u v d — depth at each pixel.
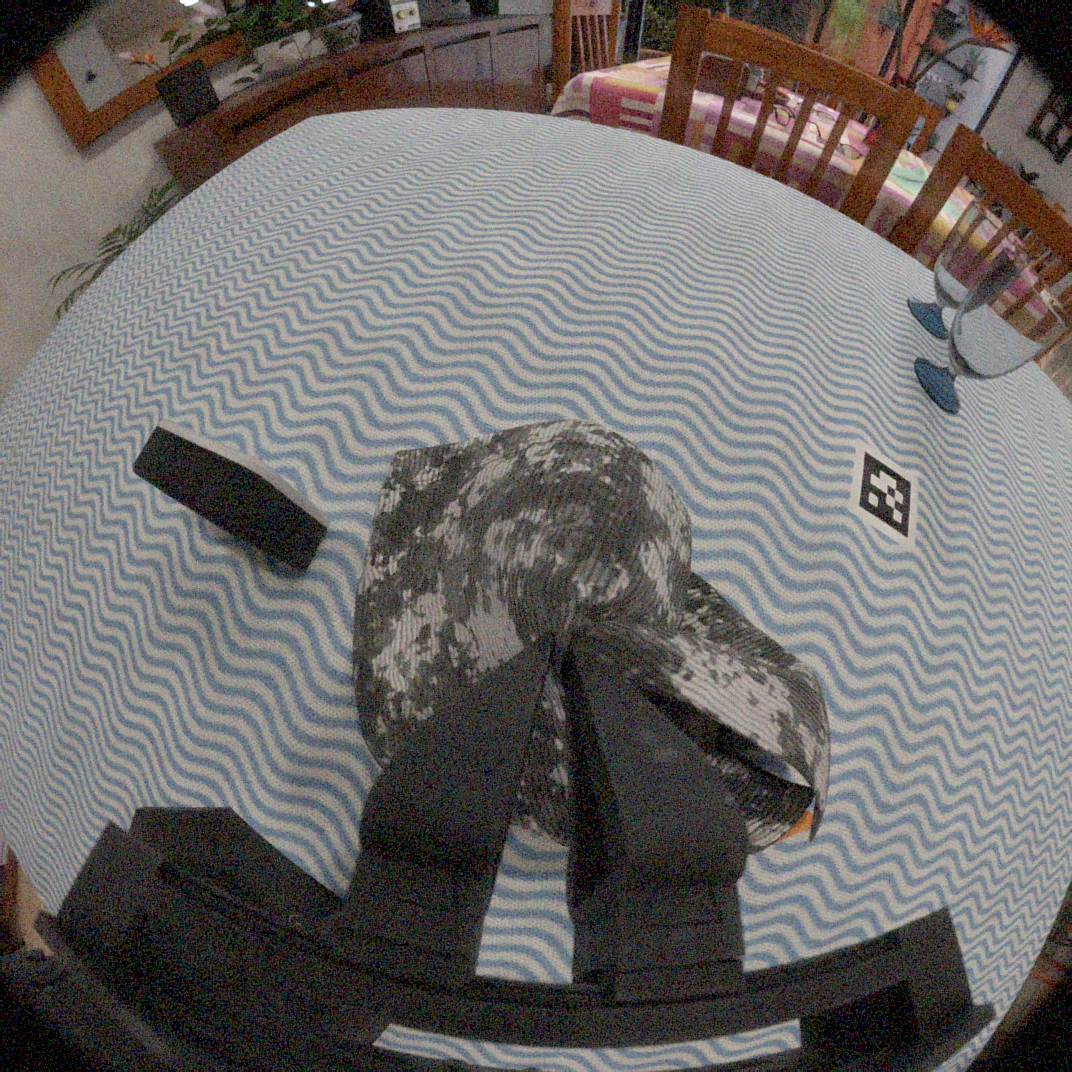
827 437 0.242
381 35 0.831
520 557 0.141
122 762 0.173
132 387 0.276
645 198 0.338
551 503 0.153
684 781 0.058
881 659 0.194
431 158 0.383
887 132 0.357
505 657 0.157
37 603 0.207
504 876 0.165
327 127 0.483
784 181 0.701
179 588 0.213
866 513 0.224
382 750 0.171
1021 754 0.157
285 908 0.146
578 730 0.097
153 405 0.265
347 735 0.188
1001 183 0.271
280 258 0.320
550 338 0.267
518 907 0.159
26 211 0.390
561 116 0.800
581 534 0.133
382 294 0.288
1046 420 0.264
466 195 0.341
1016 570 0.206
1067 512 0.223
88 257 0.688
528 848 0.170
